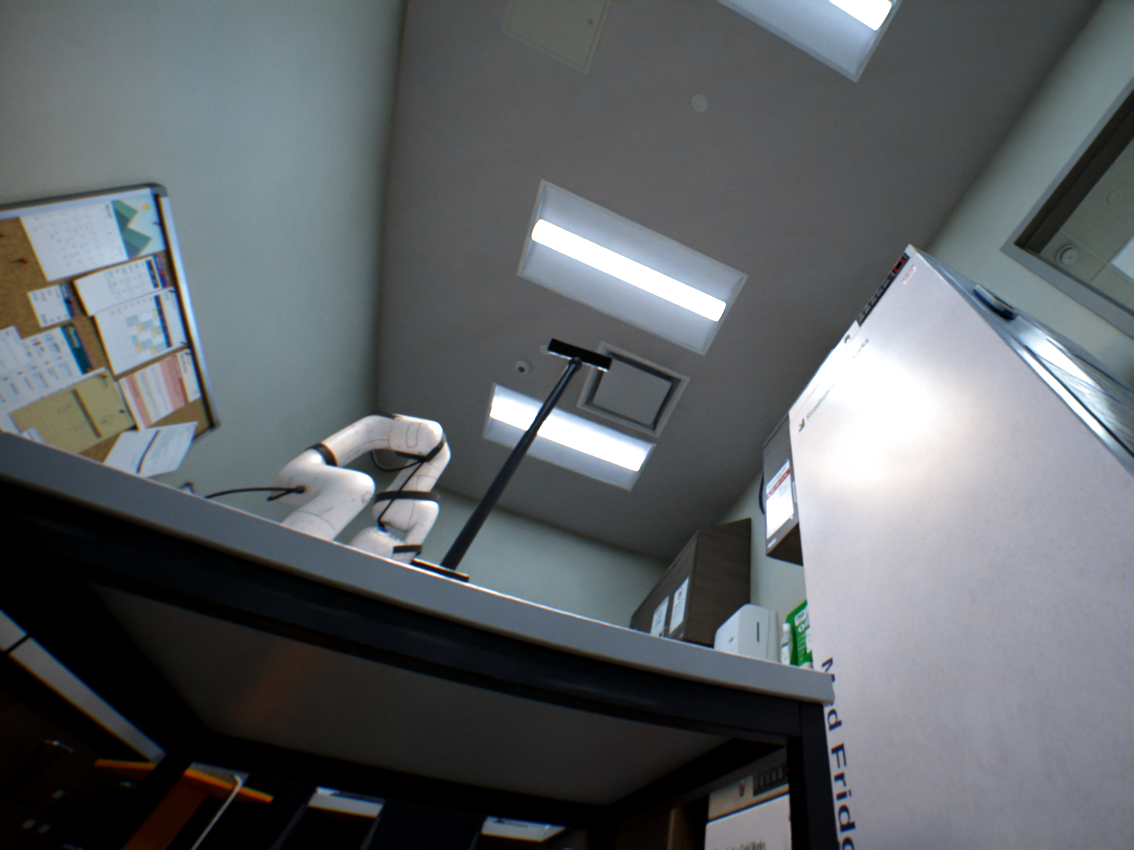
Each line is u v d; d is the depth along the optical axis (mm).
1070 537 387
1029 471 460
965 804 356
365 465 3012
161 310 1258
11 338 928
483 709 483
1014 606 406
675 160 2068
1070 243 2270
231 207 1365
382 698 479
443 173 2078
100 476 299
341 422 2520
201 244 1315
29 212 873
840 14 1797
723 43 1814
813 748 410
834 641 623
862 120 1974
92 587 357
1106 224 2213
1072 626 350
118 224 1060
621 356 2745
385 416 865
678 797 576
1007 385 542
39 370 1005
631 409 2846
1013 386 532
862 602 609
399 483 840
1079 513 389
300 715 536
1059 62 1802
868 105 1940
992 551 457
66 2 812
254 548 318
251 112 1298
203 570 297
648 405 2828
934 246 2209
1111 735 290
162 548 294
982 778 355
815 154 2055
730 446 3025
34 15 777
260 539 325
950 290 748
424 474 878
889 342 870
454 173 2080
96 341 1112
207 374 1491
